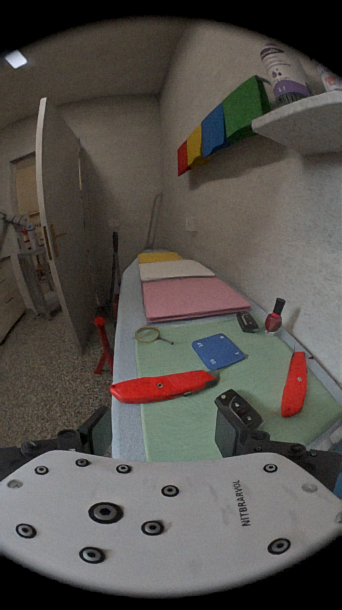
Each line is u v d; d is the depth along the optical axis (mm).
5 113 500
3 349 1420
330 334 228
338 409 136
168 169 1234
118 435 166
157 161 1441
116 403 206
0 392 962
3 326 1506
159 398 201
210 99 354
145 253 924
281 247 345
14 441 653
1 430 686
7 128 756
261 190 355
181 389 206
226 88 240
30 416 854
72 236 1333
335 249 197
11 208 1364
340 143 74
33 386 1086
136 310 417
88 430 74
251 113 188
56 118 601
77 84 555
